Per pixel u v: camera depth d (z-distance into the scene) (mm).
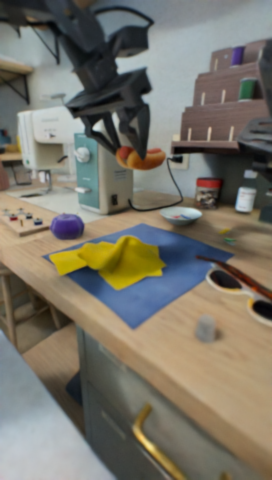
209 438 213
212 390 177
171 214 577
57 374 862
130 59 820
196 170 765
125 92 264
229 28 603
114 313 255
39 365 896
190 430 229
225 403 168
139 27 307
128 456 338
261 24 558
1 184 863
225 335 228
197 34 657
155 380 203
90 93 309
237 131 522
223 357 204
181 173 805
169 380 190
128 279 314
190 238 454
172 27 697
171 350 211
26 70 1204
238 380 185
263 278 325
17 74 1278
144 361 206
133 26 300
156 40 740
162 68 751
